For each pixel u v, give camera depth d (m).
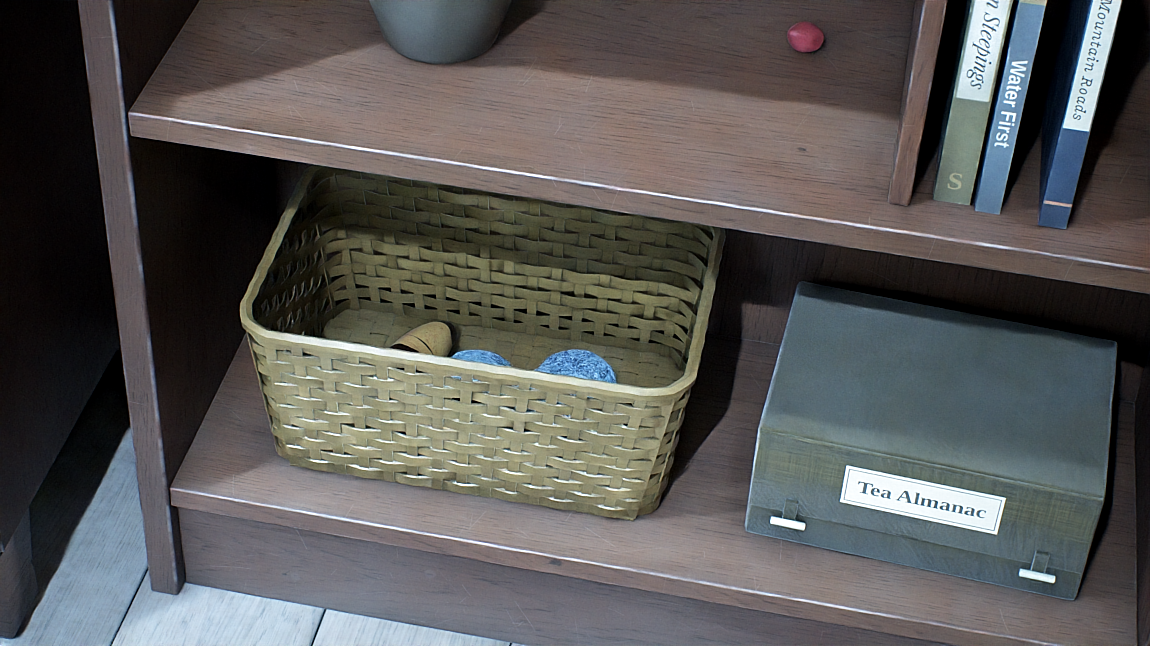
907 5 1.526
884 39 1.490
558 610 1.625
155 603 1.679
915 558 1.569
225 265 1.665
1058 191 1.311
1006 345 1.609
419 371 1.681
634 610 1.608
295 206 1.644
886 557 1.576
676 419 1.534
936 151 1.388
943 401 1.557
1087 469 1.508
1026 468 1.506
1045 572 1.544
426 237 1.725
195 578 1.688
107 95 1.374
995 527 1.526
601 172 1.355
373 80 1.425
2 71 1.421
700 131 1.394
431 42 1.423
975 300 1.699
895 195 1.335
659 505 1.617
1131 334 1.689
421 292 1.755
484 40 1.439
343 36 1.465
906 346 1.604
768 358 1.754
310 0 1.499
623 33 1.483
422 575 1.631
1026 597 1.559
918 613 1.542
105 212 1.439
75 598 1.679
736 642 1.607
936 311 1.637
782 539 1.594
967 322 1.628
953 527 1.537
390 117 1.392
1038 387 1.574
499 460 1.579
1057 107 1.325
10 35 1.425
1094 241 1.320
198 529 1.650
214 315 1.657
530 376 1.503
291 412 1.584
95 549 1.721
